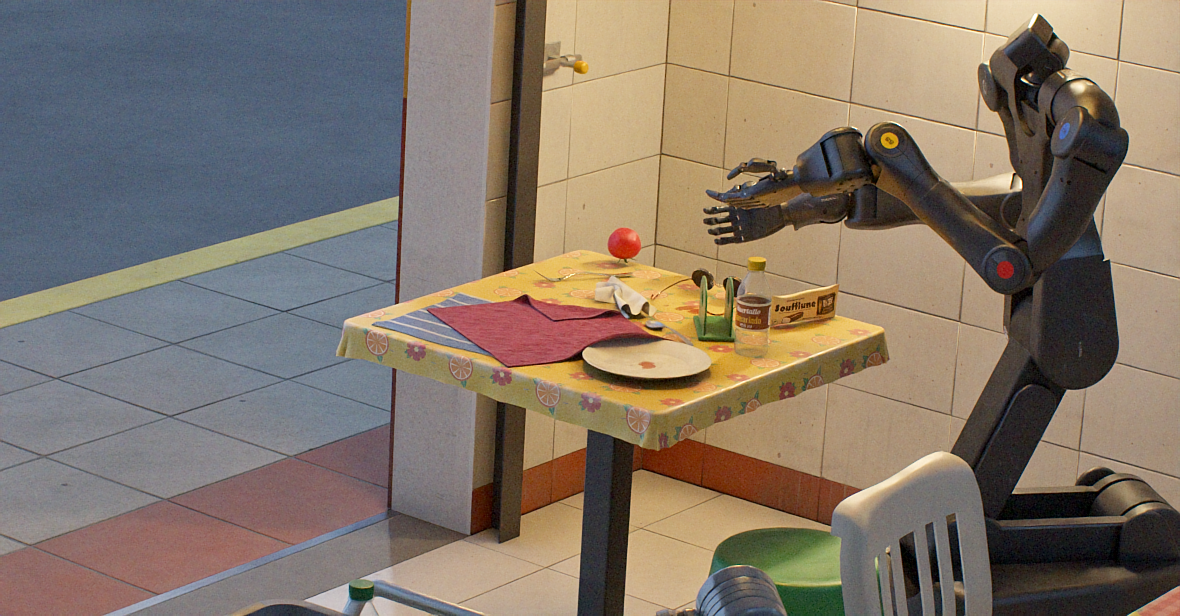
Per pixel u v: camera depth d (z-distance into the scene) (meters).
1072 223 5.547
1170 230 6.453
